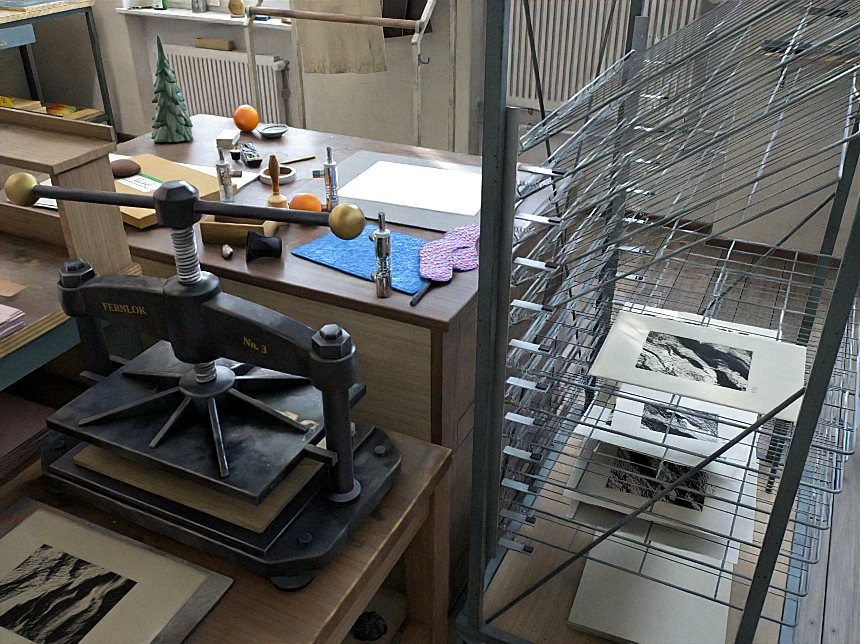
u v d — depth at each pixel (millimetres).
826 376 1208
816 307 2085
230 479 1244
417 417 1676
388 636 1713
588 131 1734
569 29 3809
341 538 1300
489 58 1214
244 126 2518
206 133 2544
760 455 2369
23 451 1712
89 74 5240
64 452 1473
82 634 1199
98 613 1232
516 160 1301
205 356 1325
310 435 1337
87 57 5181
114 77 5156
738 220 3830
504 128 1280
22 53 5234
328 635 1239
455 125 4255
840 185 1929
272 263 1743
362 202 2027
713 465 1672
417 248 1796
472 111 4220
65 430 1365
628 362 1558
